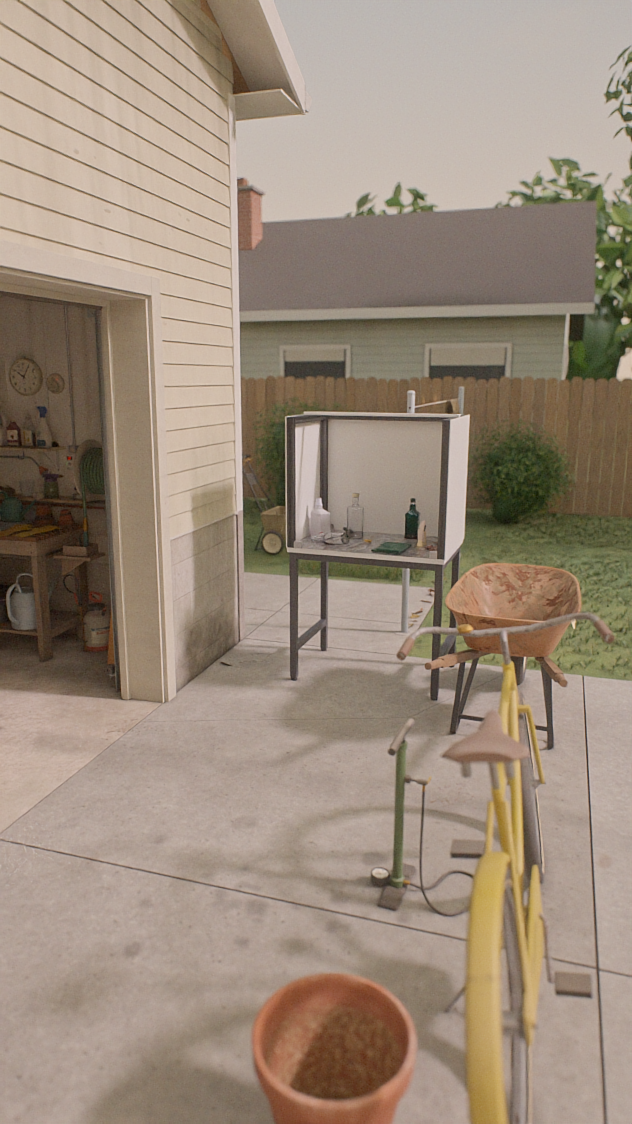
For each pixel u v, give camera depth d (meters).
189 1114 1.880
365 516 4.832
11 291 3.175
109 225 3.462
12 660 4.895
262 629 5.509
